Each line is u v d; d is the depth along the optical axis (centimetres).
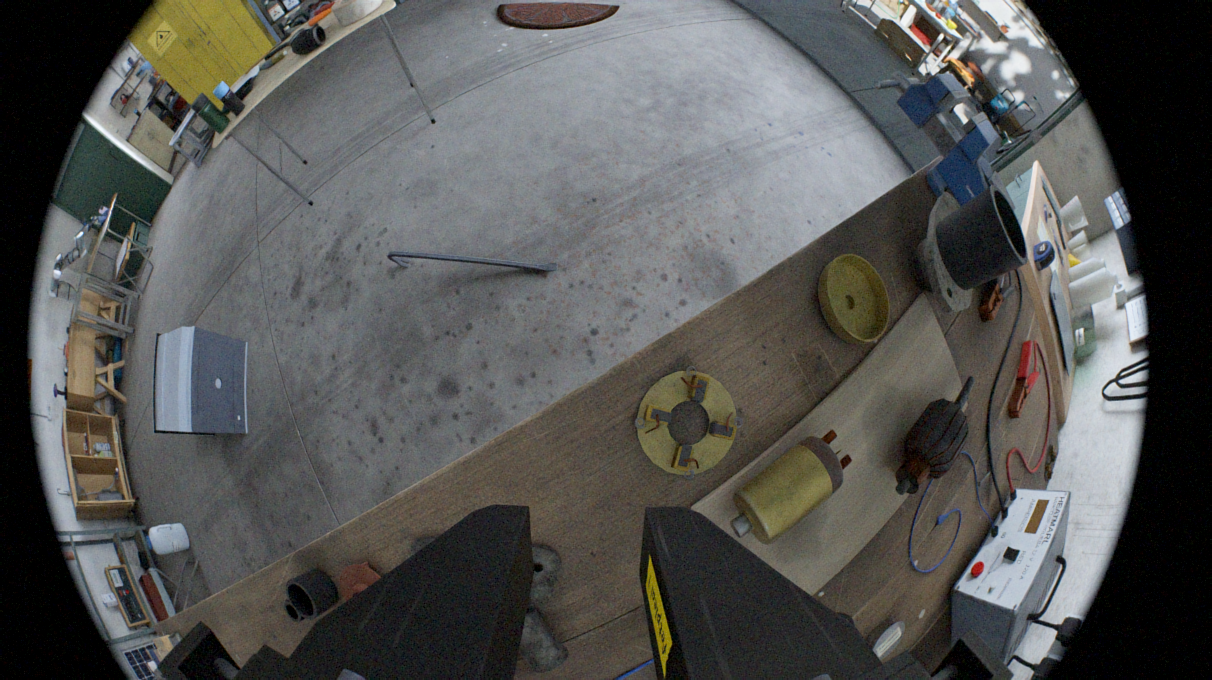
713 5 153.9
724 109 135.6
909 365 26.6
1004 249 14.8
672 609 5.8
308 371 118.7
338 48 154.9
